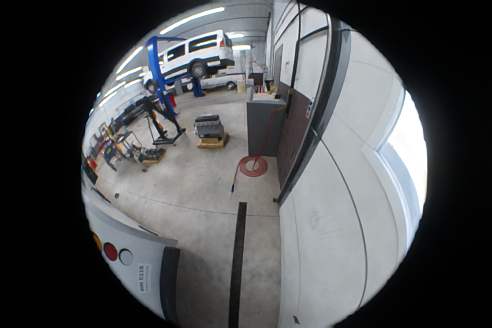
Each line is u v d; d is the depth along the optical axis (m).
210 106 4.468
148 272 0.335
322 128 0.483
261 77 8.497
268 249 1.125
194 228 1.254
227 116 3.513
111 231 0.188
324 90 0.402
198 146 2.305
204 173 1.873
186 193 1.597
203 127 2.083
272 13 0.915
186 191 1.621
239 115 3.546
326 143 0.461
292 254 0.744
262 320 0.487
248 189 1.676
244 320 0.486
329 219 0.398
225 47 2.606
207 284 0.802
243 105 4.334
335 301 0.146
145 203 1.396
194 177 1.811
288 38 0.793
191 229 1.241
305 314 0.234
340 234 0.306
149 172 1.870
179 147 2.408
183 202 1.491
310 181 0.626
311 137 0.604
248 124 1.614
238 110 3.898
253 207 1.487
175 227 1.227
